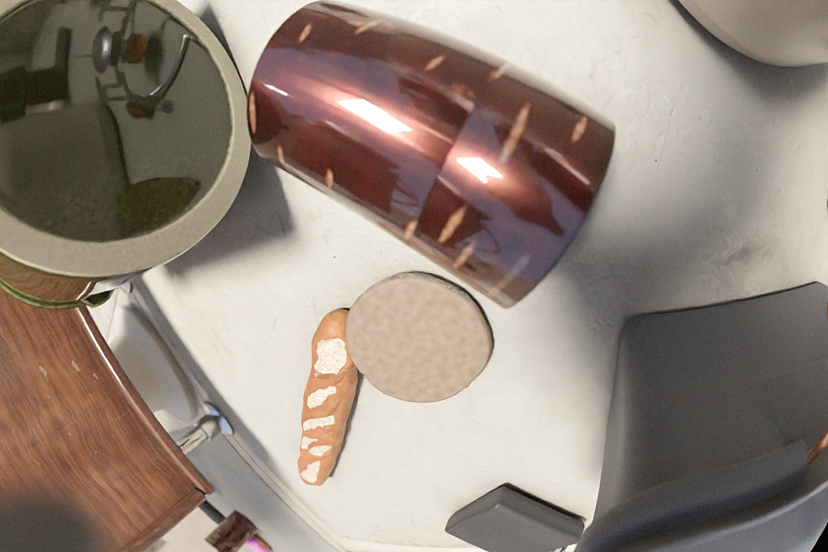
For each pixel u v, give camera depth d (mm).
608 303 141
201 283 329
